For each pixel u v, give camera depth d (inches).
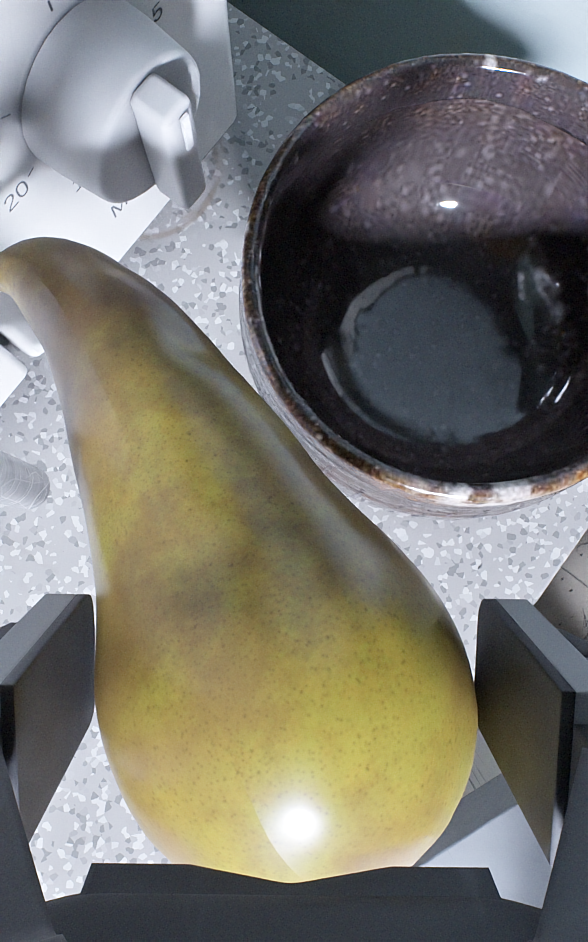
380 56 21.52
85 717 4.74
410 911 2.08
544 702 3.67
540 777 3.72
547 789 3.62
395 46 20.77
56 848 9.62
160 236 10.76
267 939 1.97
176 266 10.71
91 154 6.41
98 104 6.18
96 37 6.16
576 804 2.18
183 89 6.82
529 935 2.00
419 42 20.04
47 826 9.66
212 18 8.18
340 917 2.05
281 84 11.11
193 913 2.06
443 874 2.28
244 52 11.18
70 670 4.39
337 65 23.16
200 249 10.75
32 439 10.36
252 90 11.09
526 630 4.20
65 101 6.24
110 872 2.27
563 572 45.66
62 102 6.25
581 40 16.72
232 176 10.90
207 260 10.72
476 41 18.72
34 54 6.23
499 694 4.42
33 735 3.74
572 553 45.82
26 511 10.22
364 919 2.05
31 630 4.11
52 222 8.05
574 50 17.06
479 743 35.93
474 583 10.10
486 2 17.53
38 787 3.82
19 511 10.22
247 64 11.15
